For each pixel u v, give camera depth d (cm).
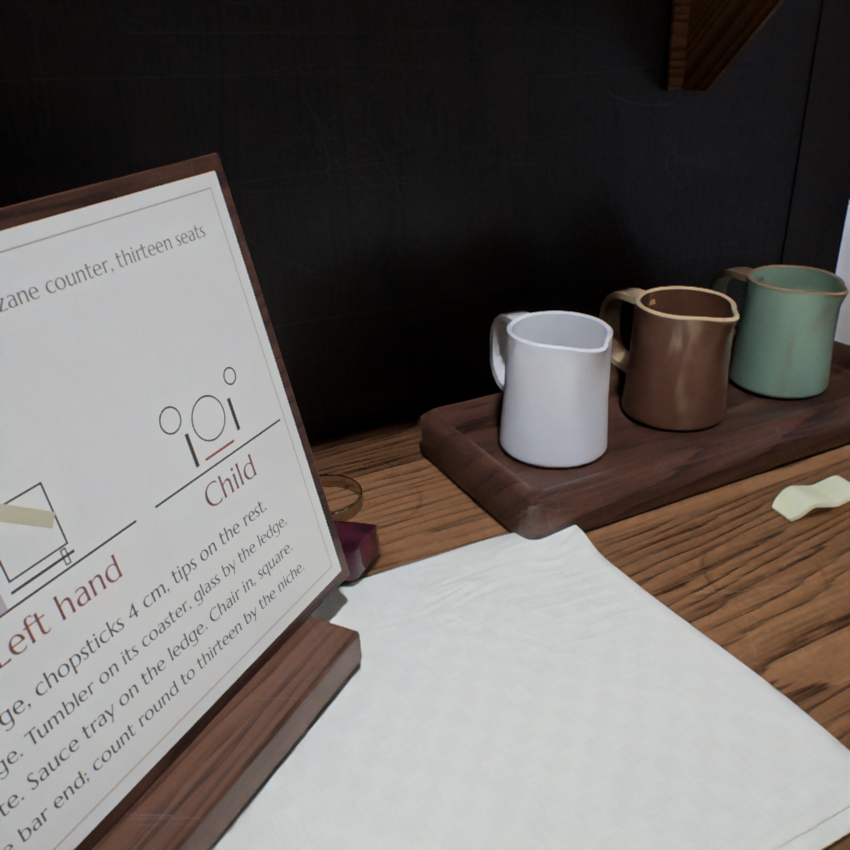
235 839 28.7
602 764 31.1
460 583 41.1
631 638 37.2
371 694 34.6
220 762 29.2
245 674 32.5
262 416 33.6
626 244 62.4
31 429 24.9
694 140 61.6
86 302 26.6
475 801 29.8
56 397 25.6
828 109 66.4
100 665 26.8
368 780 30.8
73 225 26.3
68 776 25.7
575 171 57.9
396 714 33.6
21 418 24.6
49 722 25.2
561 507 43.3
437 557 43.3
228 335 32.0
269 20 45.3
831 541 43.8
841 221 72.1
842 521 45.5
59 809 25.4
